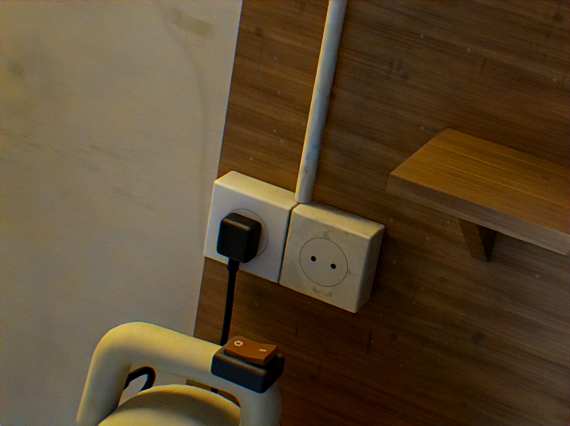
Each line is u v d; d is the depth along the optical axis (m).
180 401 0.921
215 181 1.145
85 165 1.265
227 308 1.171
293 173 1.154
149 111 1.213
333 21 1.062
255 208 1.136
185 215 1.240
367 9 1.070
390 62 1.078
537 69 1.031
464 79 1.058
